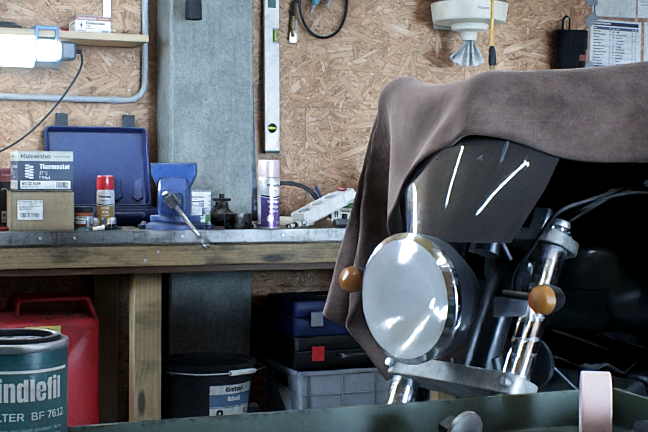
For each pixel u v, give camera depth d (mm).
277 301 3885
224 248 3467
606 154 1708
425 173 1834
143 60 3998
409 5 4384
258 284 4205
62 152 3359
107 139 3969
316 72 4257
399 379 1851
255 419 1029
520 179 1739
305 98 4245
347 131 4310
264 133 4151
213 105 3933
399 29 4372
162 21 3962
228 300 3977
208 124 3929
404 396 1842
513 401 1124
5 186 3683
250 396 4024
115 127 3955
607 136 1720
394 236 1730
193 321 3935
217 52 3931
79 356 3473
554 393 1141
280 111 4212
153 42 4033
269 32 4148
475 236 1852
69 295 3483
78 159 3918
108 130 3963
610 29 4712
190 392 3628
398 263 1758
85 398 3486
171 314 3907
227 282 3973
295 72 4227
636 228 1880
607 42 4709
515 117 1759
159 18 3996
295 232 3541
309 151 4258
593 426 1015
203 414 3631
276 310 3891
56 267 3289
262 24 4175
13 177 3369
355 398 3778
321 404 3735
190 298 3927
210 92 3927
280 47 4203
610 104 1730
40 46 3700
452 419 1032
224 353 3887
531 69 4587
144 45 3996
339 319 2129
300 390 3710
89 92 3959
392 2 4358
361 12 4313
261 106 4188
